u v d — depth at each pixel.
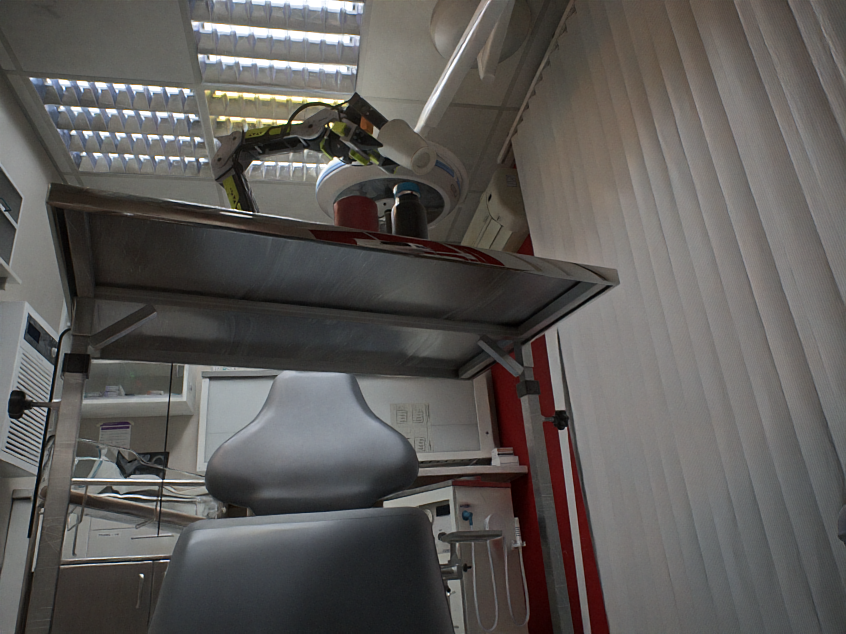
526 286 1.290
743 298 1.432
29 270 2.766
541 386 2.955
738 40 1.455
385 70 2.643
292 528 1.208
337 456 1.851
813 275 1.235
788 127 1.290
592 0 2.158
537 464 1.362
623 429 1.976
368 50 2.537
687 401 1.625
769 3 1.350
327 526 1.217
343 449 1.871
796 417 1.266
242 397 3.300
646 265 1.834
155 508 2.051
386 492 1.809
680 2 1.670
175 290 1.181
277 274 1.154
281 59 2.545
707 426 1.564
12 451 2.271
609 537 2.037
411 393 3.485
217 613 0.995
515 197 2.994
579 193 2.251
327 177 2.627
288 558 1.118
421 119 2.410
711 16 1.528
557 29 2.437
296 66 2.652
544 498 1.336
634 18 1.889
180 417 3.311
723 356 1.489
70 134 2.939
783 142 1.329
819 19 1.210
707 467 1.549
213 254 1.068
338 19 2.439
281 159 3.150
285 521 1.241
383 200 2.721
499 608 2.421
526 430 1.411
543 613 2.930
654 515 1.800
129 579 1.916
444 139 3.092
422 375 1.718
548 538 1.304
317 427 1.935
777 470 1.316
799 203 1.280
